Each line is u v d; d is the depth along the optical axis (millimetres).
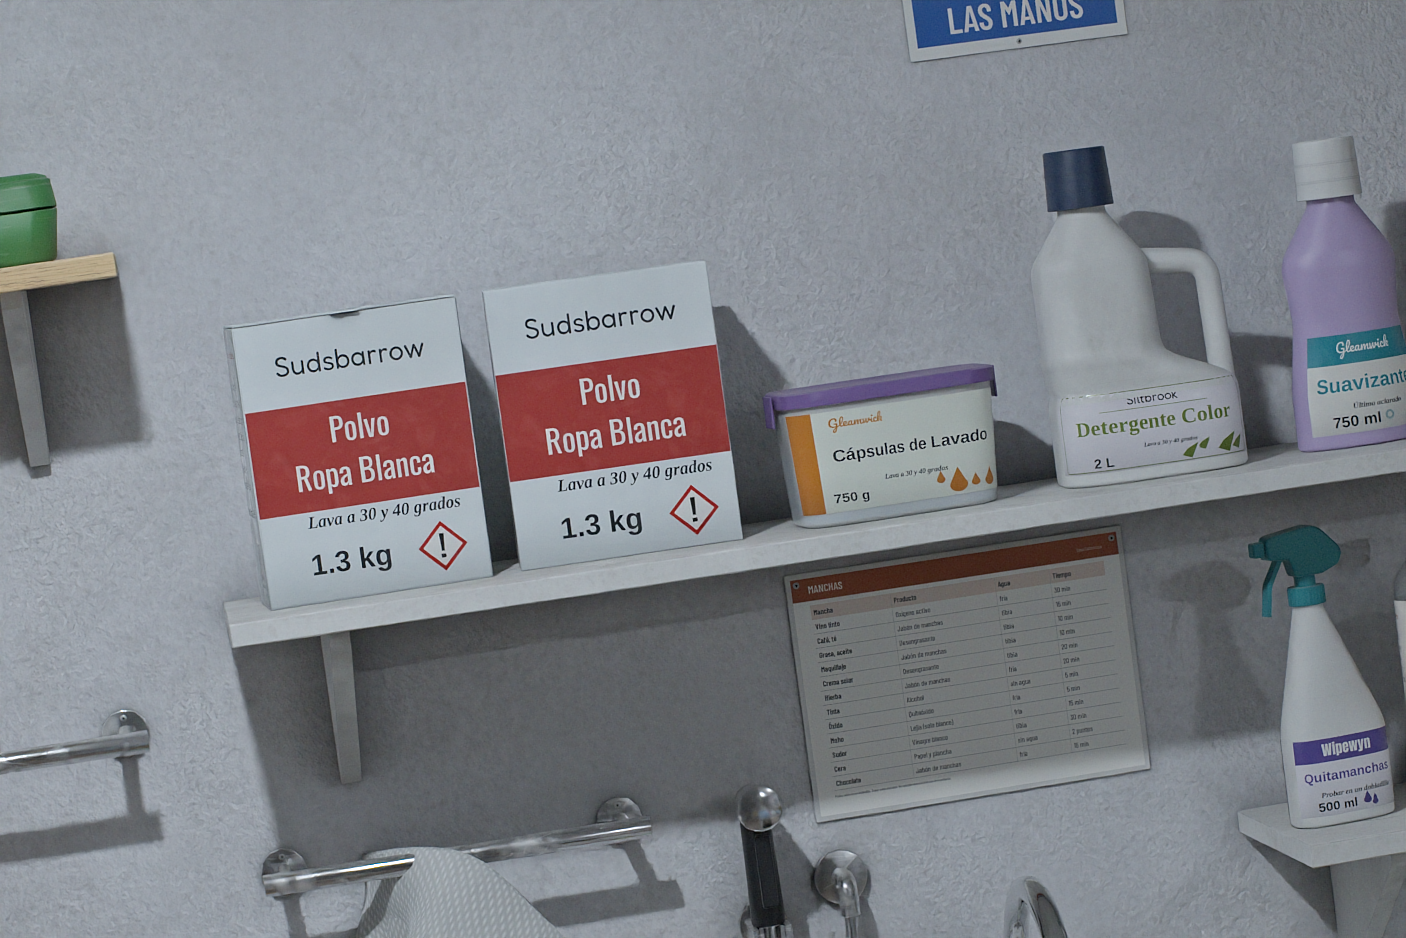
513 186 3620
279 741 3616
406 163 3606
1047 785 3708
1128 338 3518
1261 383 3719
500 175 3618
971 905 3707
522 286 3472
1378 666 3747
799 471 3495
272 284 3596
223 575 3603
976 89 3671
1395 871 3561
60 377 3575
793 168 3652
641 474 3488
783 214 3653
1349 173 3561
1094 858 3720
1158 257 3555
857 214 3662
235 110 3584
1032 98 3678
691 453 3489
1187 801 3729
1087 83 3684
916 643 3685
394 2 3597
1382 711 3750
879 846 3693
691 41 3634
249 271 3592
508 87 3615
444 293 3616
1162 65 3692
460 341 3458
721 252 3647
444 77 3607
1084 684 3708
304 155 3594
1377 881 3599
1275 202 3713
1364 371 3562
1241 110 3704
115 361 3581
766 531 3548
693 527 3493
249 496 3483
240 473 3600
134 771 3601
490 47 3611
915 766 3691
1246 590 3727
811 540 3427
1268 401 3721
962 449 3503
